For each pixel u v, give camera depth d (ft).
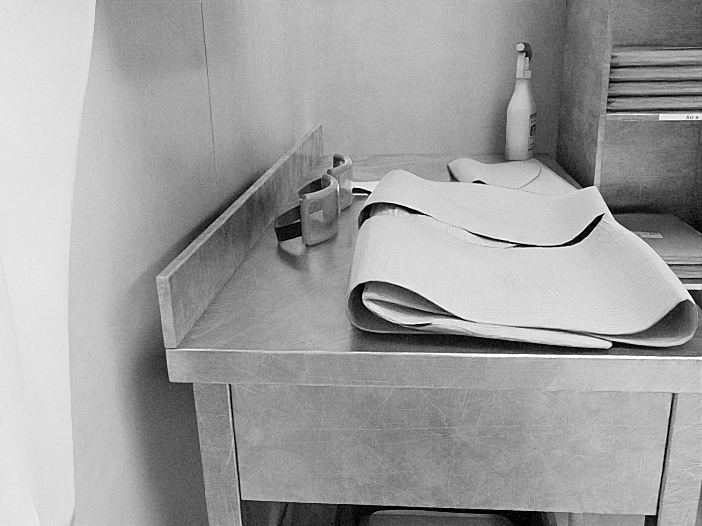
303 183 4.825
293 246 3.441
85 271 2.222
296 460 2.539
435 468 2.494
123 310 2.509
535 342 2.255
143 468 2.695
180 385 3.110
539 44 5.629
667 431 2.362
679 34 5.288
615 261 2.708
